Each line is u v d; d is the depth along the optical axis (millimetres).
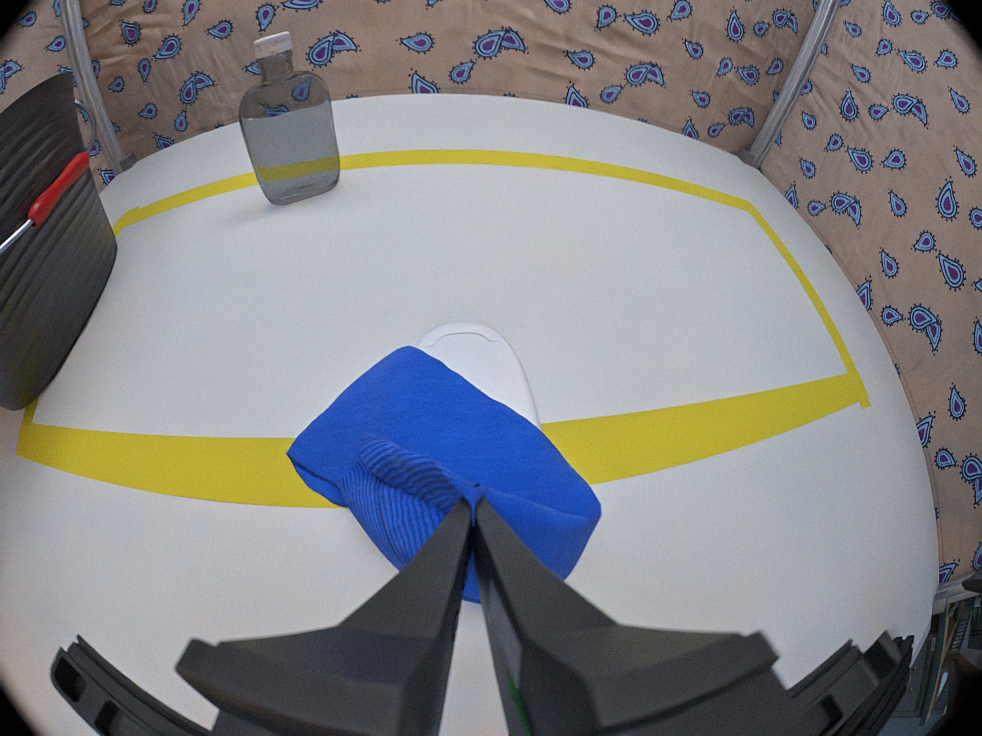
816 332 259
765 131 450
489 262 234
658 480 167
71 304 139
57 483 96
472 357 158
